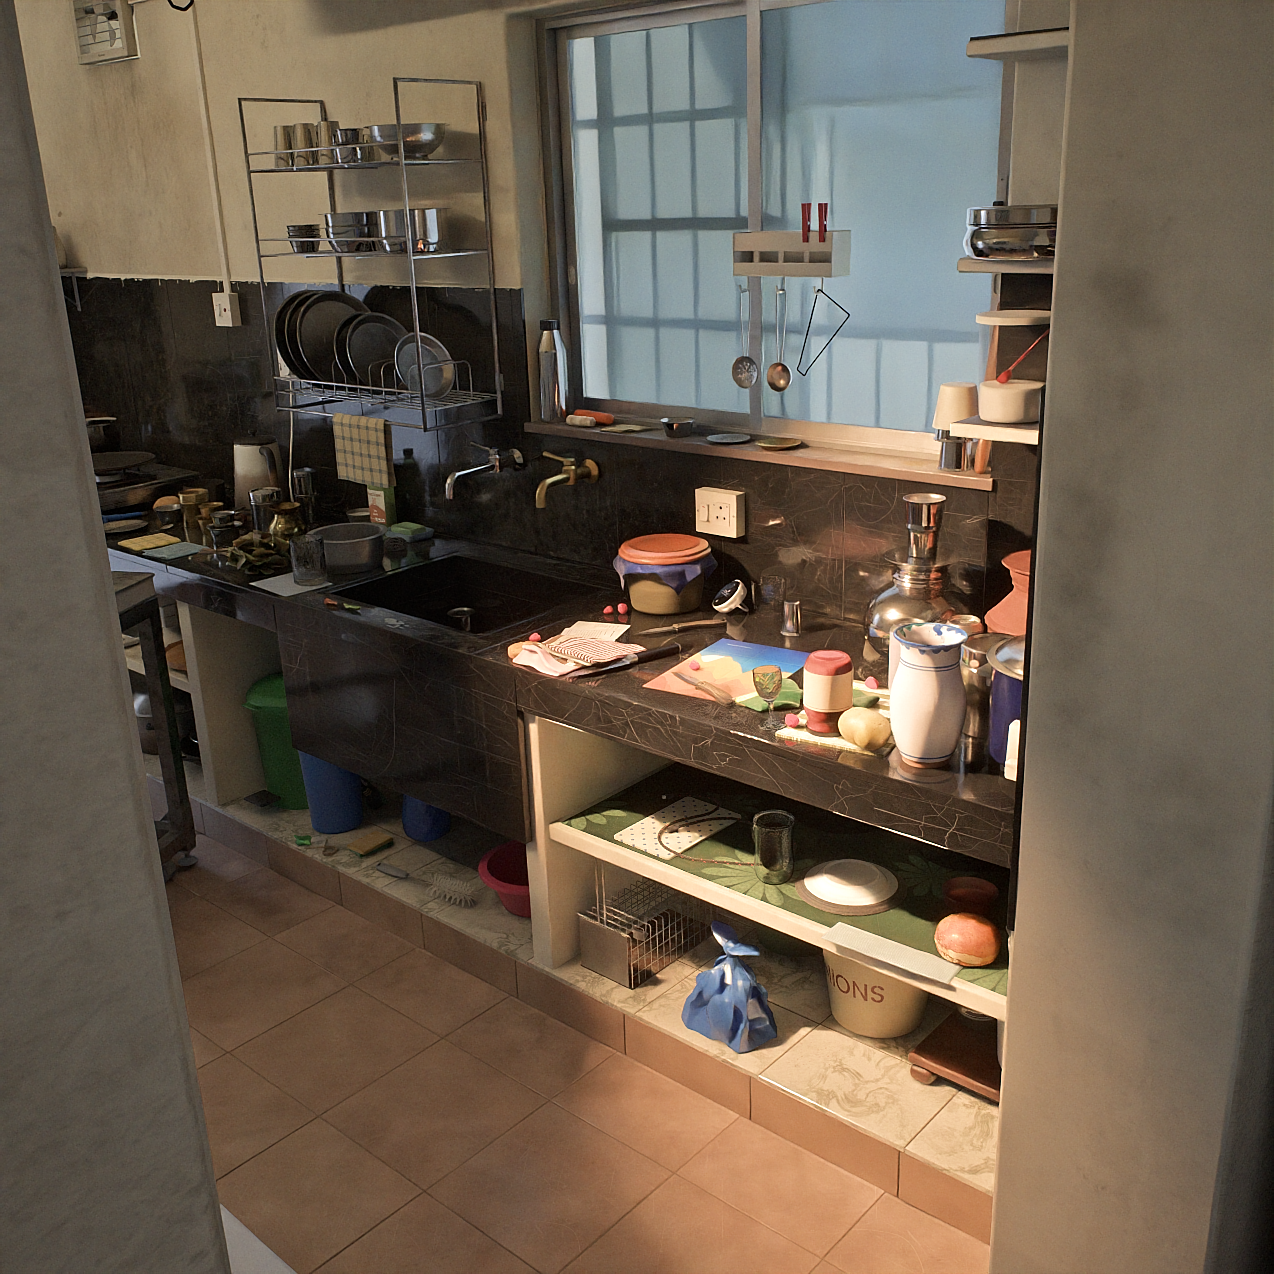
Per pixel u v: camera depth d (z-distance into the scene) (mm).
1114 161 1231
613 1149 2360
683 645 2577
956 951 2082
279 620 3015
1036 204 2180
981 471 2414
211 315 3939
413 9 3045
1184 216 1203
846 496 2605
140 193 4025
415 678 2721
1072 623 1384
